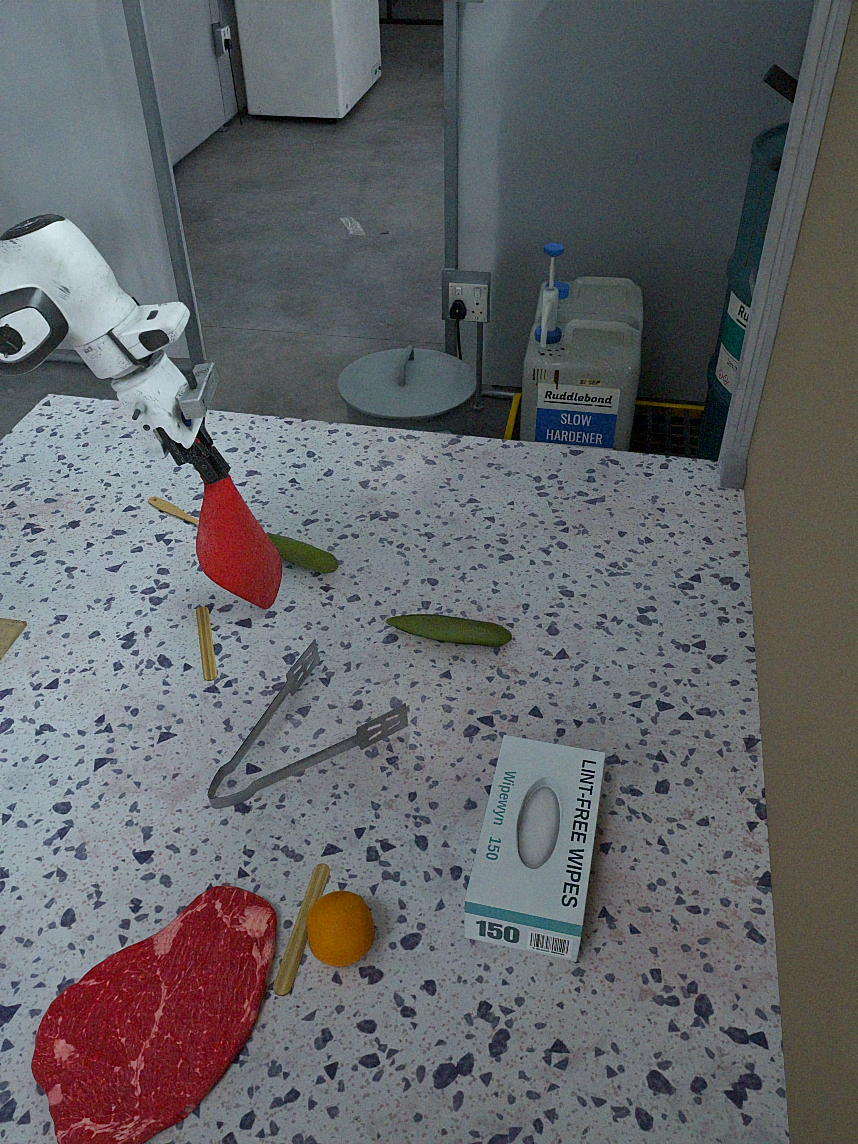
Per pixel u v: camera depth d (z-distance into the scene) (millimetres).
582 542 1486
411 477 1628
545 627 1341
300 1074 886
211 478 1232
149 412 1133
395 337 3745
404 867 1051
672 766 1152
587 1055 896
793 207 1339
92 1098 856
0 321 1027
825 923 810
